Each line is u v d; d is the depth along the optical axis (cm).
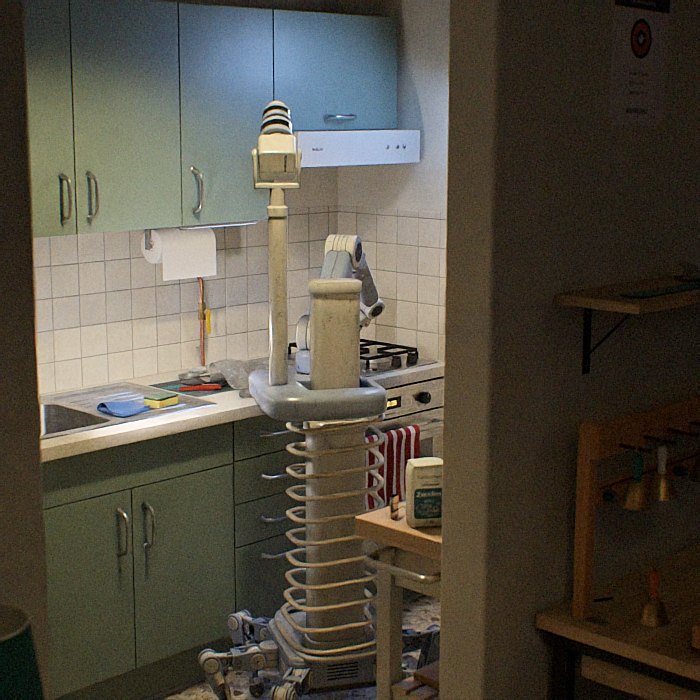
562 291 272.6
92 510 379.8
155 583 399.8
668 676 259.3
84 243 433.3
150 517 395.2
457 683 275.3
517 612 275.7
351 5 495.6
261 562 430.1
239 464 417.9
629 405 296.3
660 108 289.8
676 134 295.9
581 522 271.9
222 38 421.1
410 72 479.7
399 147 469.4
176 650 409.0
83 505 377.4
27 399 185.2
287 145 358.3
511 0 249.2
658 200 294.1
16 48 177.2
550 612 278.8
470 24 251.7
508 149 254.2
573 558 288.0
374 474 379.1
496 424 262.5
